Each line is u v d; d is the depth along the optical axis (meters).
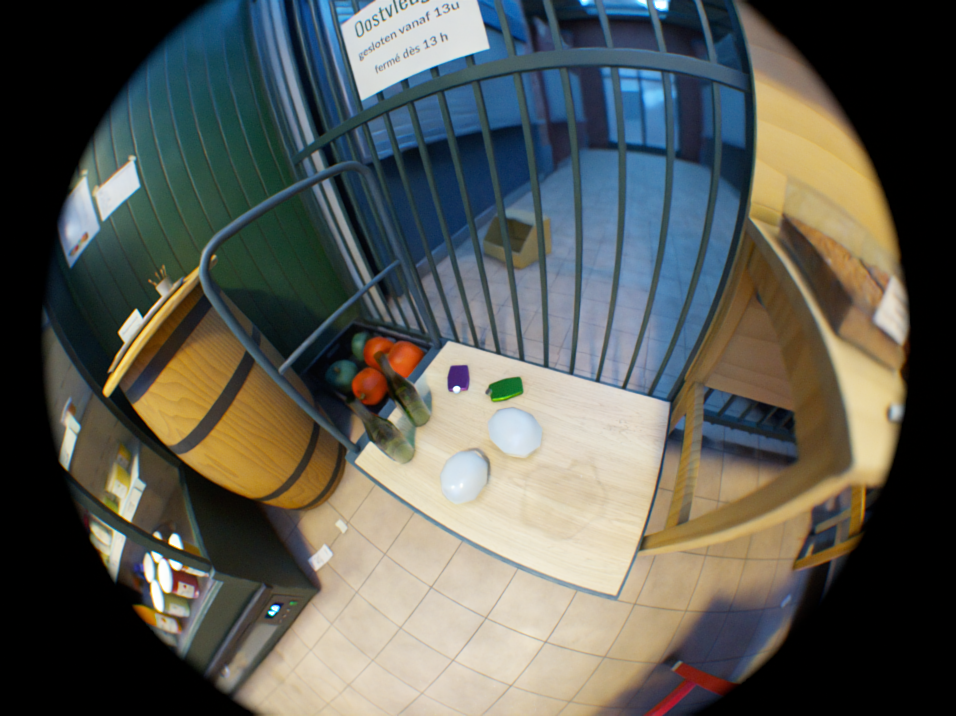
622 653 0.306
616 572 0.405
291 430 0.684
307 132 0.870
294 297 1.120
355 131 1.087
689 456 0.439
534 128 2.889
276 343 1.081
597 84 4.505
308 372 1.201
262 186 0.805
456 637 0.462
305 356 1.242
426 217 1.796
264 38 0.340
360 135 1.117
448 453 0.734
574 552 0.472
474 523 0.576
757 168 0.218
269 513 0.814
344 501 0.857
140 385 0.273
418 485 0.675
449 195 1.932
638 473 0.567
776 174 0.194
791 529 0.294
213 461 0.449
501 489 0.631
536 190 0.555
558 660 0.350
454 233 2.114
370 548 0.714
